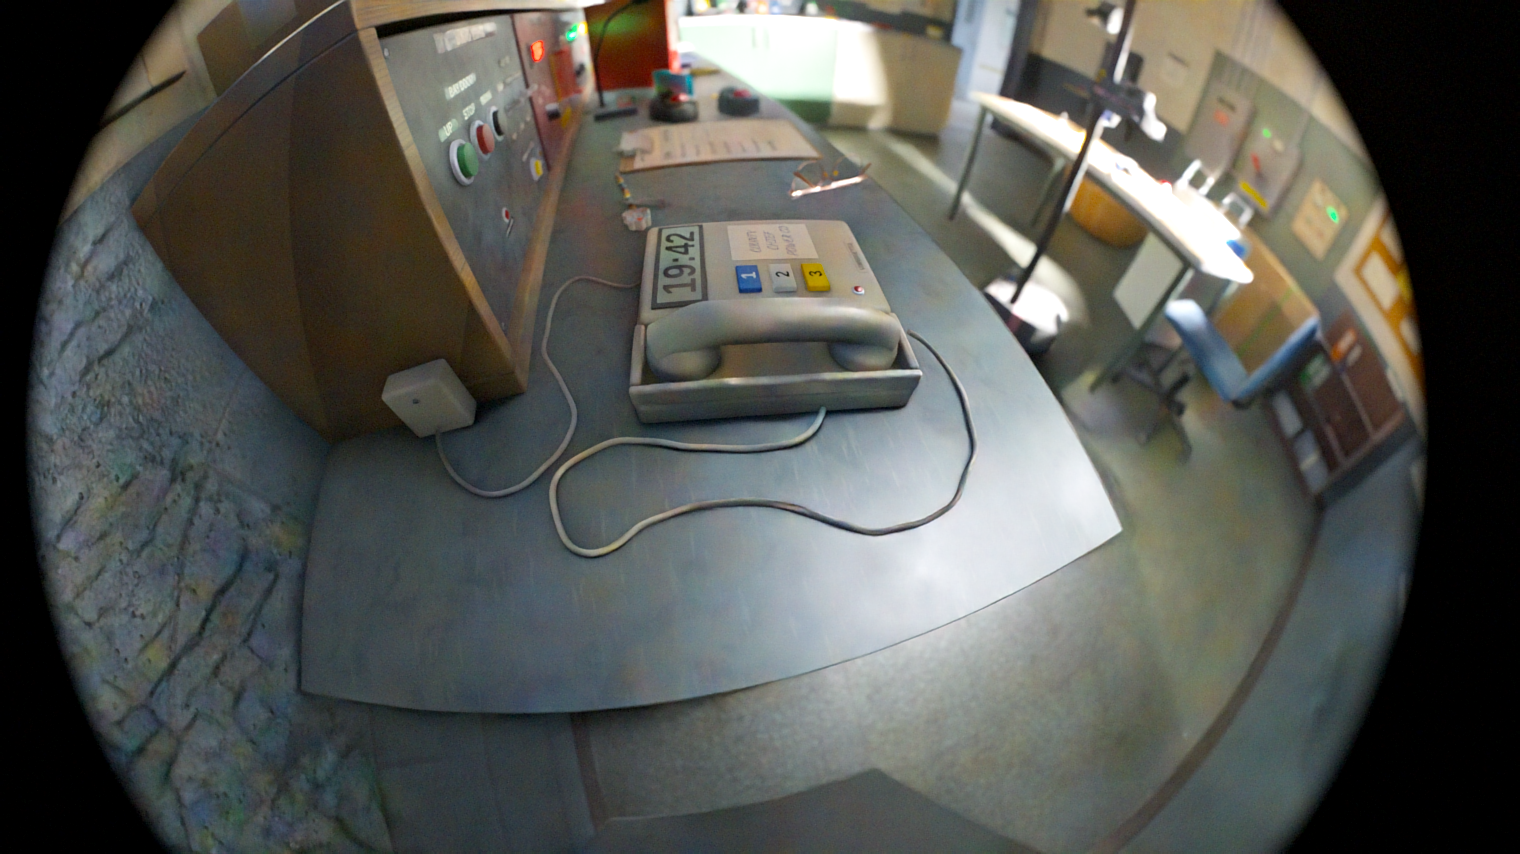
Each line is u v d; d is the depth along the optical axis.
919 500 0.264
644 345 0.295
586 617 0.230
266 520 0.198
